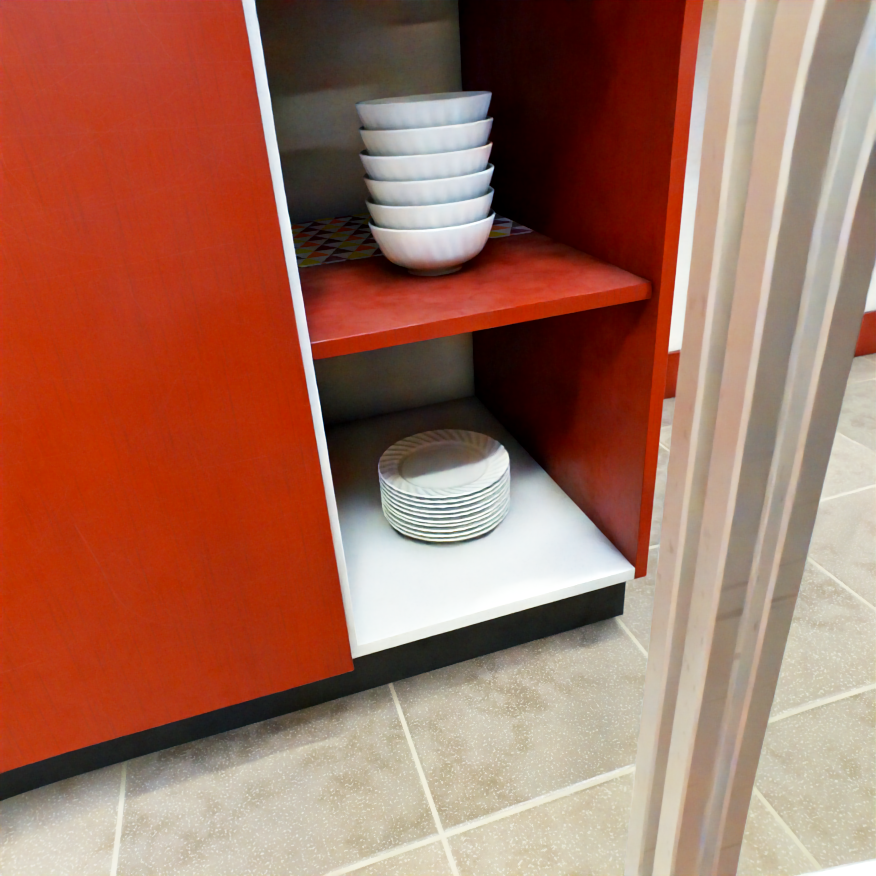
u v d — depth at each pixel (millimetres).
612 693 874
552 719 847
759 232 207
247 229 561
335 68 1064
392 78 1093
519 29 902
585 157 812
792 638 929
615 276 759
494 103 1022
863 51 194
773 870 681
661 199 692
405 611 860
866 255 213
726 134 213
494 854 710
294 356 619
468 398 1377
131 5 477
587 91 779
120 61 488
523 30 892
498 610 860
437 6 1067
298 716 880
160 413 606
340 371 1281
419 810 758
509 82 961
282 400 634
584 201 834
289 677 780
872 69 193
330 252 952
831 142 193
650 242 724
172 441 620
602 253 819
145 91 500
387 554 961
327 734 853
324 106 1082
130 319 565
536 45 868
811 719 819
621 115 727
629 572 899
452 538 948
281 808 772
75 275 539
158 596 685
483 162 759
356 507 1069
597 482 950
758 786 752
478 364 1329
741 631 294
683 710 307
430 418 1313
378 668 897
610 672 903
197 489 648
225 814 770
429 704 881
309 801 777
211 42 499
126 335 569
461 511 936
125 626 689
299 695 877
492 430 1253
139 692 729
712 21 1238
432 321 679
